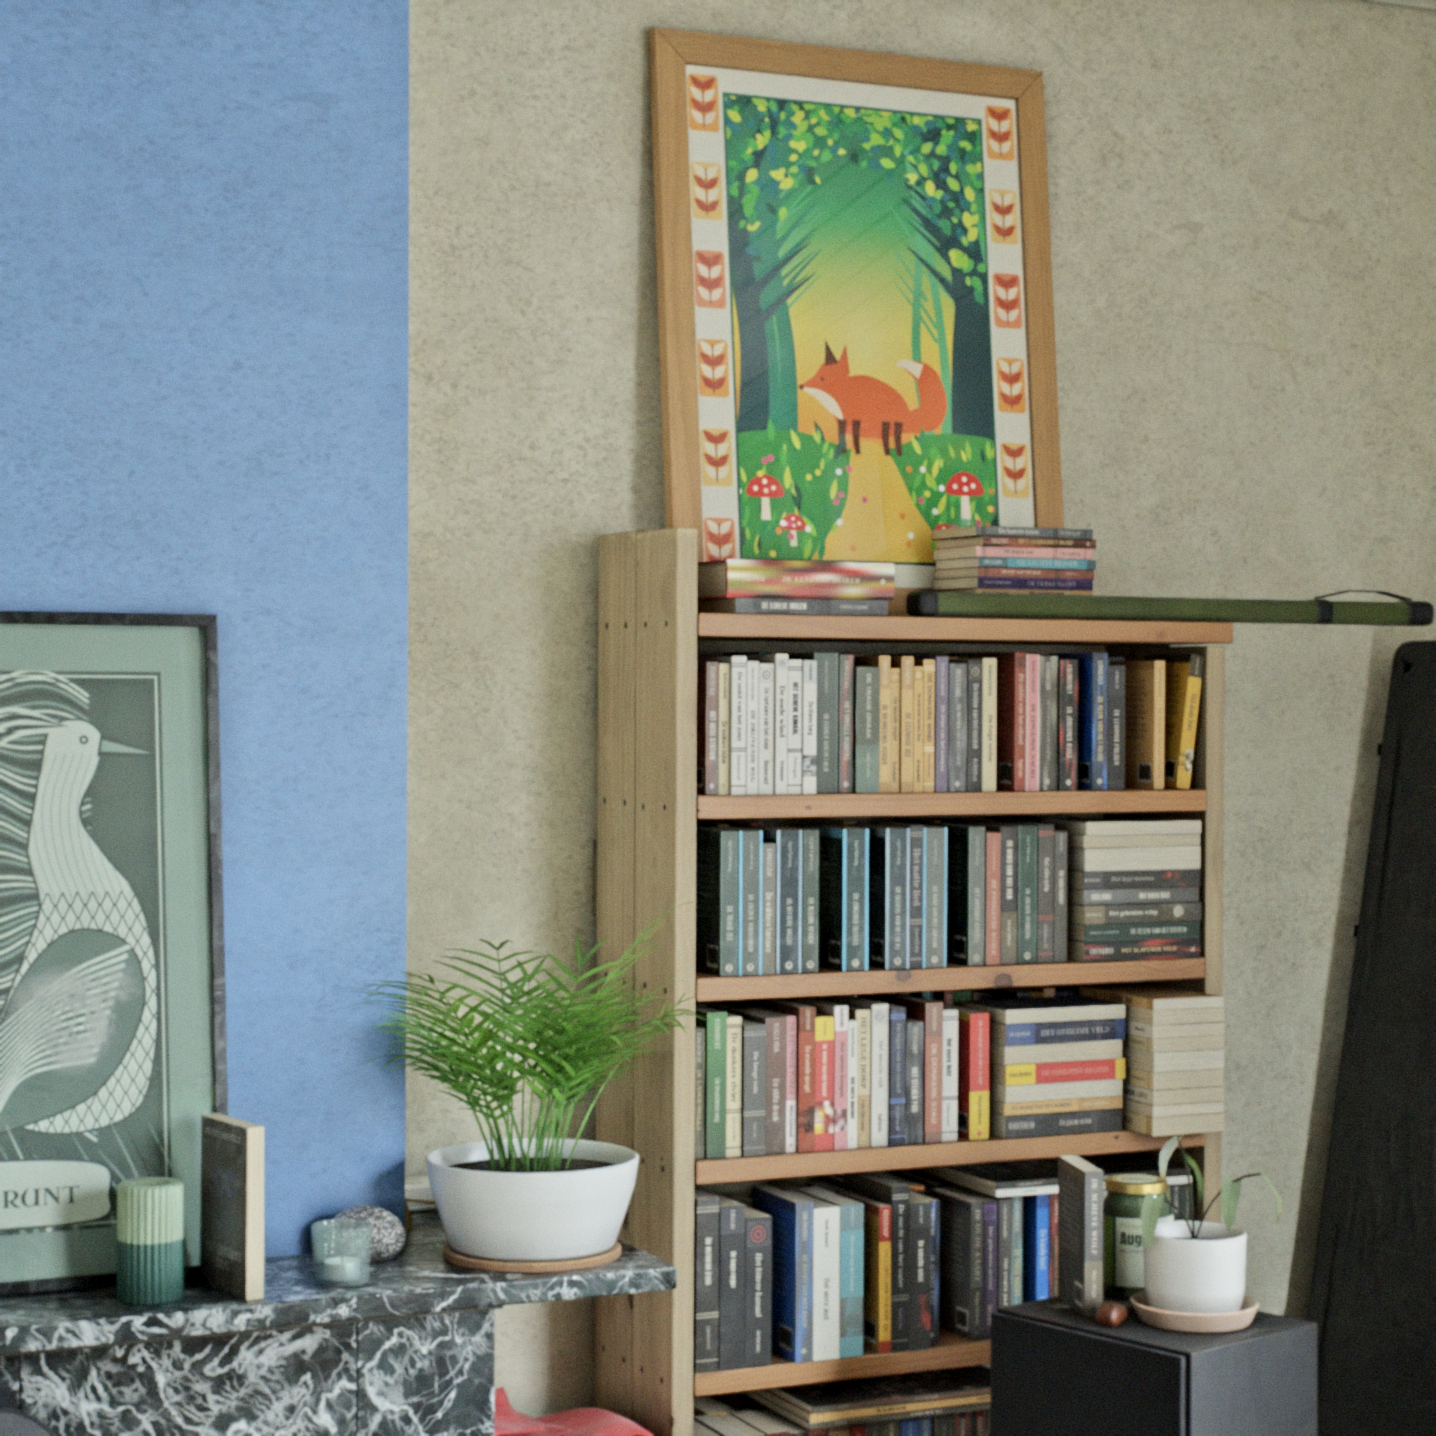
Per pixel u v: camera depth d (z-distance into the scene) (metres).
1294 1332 3.092
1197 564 3.949
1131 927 3.592
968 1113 3.511
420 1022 3.164
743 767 3.364
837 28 3.699
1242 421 3.977
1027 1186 3.536
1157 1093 3.547
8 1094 2.926
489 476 3.502
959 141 3.750
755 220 3.610
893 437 3.667
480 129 3.491
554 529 3.539
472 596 3.494
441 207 3.471
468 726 3.494
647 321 3.589
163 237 3.044
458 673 3.488
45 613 2.979
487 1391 3.102
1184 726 3.630
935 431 3.694
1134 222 3.897
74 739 2.991
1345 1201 3.933
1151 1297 3.107
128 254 3.028
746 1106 3.369
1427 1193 3.781
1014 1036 3.515
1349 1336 3.882
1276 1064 4.016
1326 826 4.048
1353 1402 3.854
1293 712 4.021
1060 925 3.557
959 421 3.711
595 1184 3.036
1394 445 4.090
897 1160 3.447
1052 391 3.766
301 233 3.109
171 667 3.042
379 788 3.155
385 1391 3.052
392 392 3.155
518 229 3.514
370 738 3.150
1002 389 3.743
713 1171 3.342
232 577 3.081
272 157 3.094
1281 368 4.004
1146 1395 2.999
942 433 3.698
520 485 3.519
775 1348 3.441
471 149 3.487
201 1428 2.967
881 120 3.702
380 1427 3.050
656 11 3.589
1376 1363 3.823
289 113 3.101
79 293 3.007
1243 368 3.977
